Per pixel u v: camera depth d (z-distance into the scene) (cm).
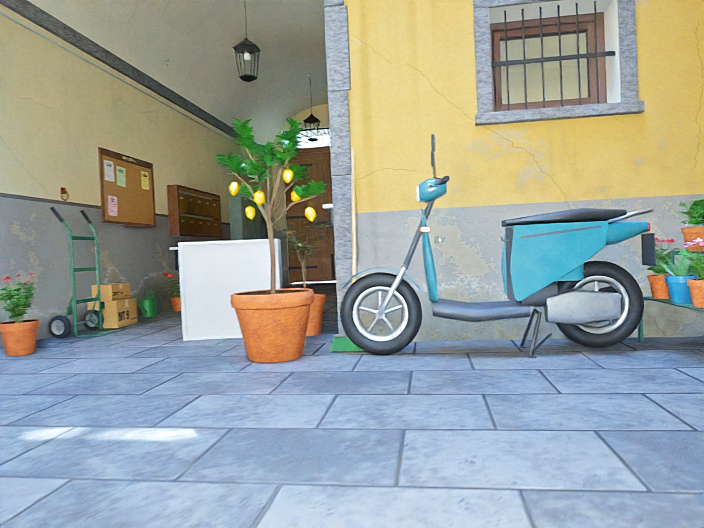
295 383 245.6
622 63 319.4
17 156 417.3
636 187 322.3
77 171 489.1
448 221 339.9
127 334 438.4
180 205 662.7
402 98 342.2
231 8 650.3
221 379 260.4
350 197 346.0
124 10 548.5
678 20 316.3
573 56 331.1
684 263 268.3
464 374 249.0
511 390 217.6
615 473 135.2
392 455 153.8
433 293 282.2
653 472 134.7
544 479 133.6
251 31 720.1
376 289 302.2
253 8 660.4
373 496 128.5
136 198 584.6
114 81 554.0
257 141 1021.8
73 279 433.1
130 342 393.8
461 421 181.5
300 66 873.0
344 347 319.3
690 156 317.3
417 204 342.6
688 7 315.3
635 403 192.8
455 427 175.7
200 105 765.2
